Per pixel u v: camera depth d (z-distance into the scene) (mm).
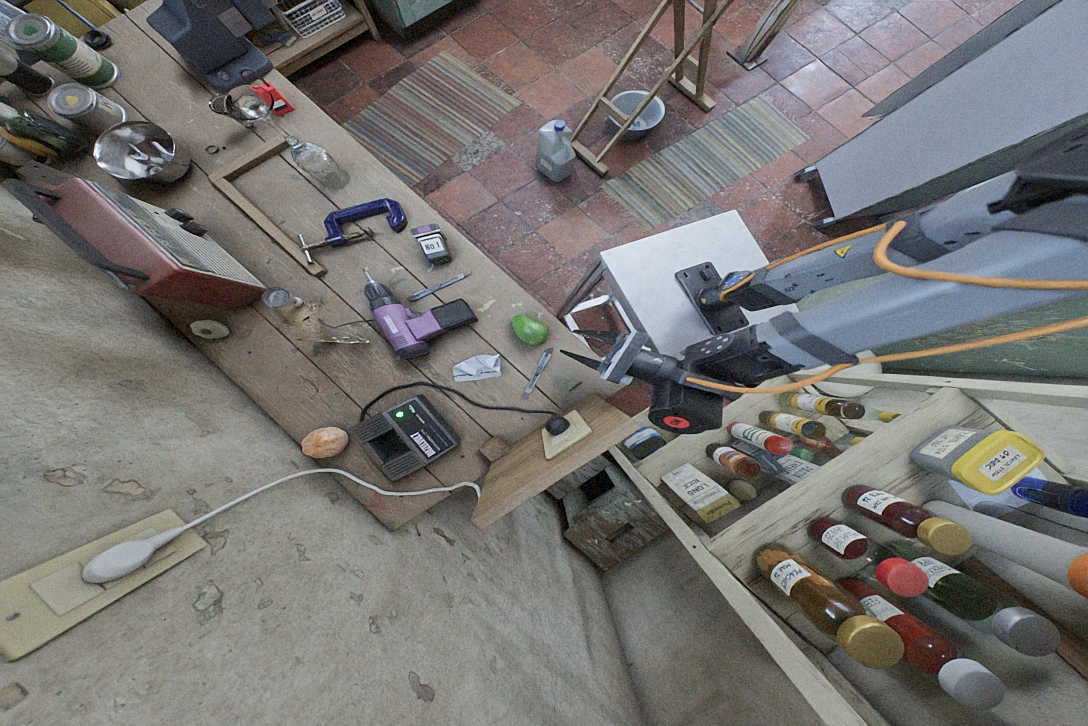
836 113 1440
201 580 292
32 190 352
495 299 509
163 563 279
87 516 272
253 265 514
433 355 505
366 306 510
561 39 1466
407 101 1447
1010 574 486
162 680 232
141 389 395
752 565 523
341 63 1463
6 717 183
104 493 292
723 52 1460
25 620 209
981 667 375
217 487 367
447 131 1439
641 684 630
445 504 668
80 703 202
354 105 1451
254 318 509
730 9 1472
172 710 225
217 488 366
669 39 1464
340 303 510
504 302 509
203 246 459
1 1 650
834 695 305
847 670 491
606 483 1352
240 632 283
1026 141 818
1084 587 364
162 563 279
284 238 502
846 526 494
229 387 500
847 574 522
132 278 371
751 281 364
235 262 491
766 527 526
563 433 373
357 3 1305
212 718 235
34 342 351
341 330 507
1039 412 671
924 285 175
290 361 505
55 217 343
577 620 675
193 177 523
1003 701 393
